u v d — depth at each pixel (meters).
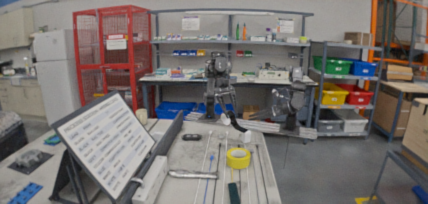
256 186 0.868
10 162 0.860
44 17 3.397
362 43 2.646
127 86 3.512
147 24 3.332
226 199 0.797
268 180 0.909
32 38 3.473
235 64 3.411
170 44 3.398
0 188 0.656
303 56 3.289
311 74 3.356
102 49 2.726
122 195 0.785
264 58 3.350
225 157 1.096
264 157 1.097
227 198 0.803
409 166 1.226
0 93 3.283
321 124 2.939
